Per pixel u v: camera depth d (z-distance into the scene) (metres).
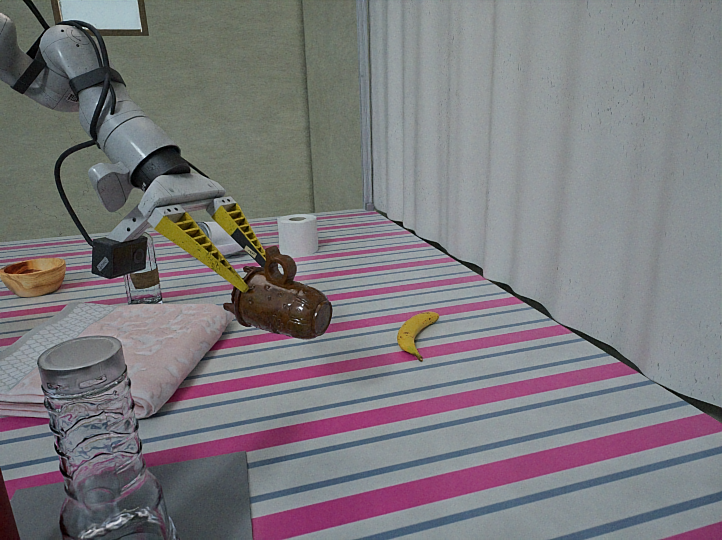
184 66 3.082
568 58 0.975
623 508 0.594
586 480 0.638
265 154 3.345
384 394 0.832
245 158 3.318
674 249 0.779
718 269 0.730
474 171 1.357
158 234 1.847
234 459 0.691
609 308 0.950
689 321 0.775
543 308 1.202
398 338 0.972
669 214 0.783
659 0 0.775
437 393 0.829
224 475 0.662
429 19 1.474
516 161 1.169
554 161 1.052
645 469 0.652
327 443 0.721
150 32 2.987
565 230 1.010
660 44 0.781
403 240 1.670
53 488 0.651
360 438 0.729
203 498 0.626
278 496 0.629
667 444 0.696
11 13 2.791
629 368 0.882
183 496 0.630
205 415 0.794
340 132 2.677
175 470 0.674
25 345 0.940
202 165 3.260
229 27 3.089
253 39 3.142
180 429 0.762
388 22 1.744
